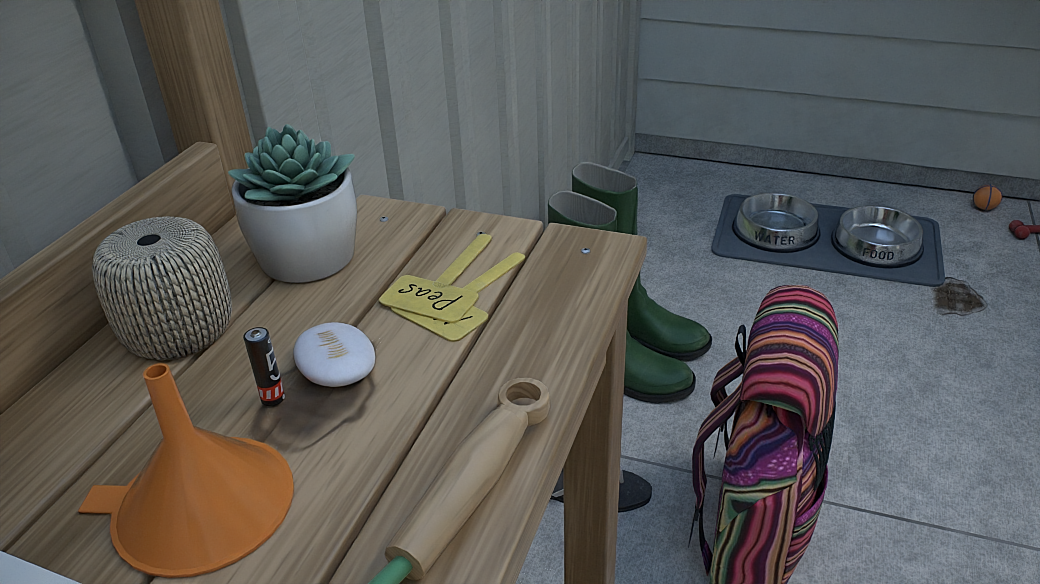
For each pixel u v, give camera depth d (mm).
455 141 1299
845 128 2286
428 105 1170
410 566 398
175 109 663
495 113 1420
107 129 644
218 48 651
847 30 2143
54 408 515
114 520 441
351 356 520
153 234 538
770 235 2052
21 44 563
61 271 544
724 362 1751
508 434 457
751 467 1146
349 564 417
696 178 2382
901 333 1806
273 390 502
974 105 2143
